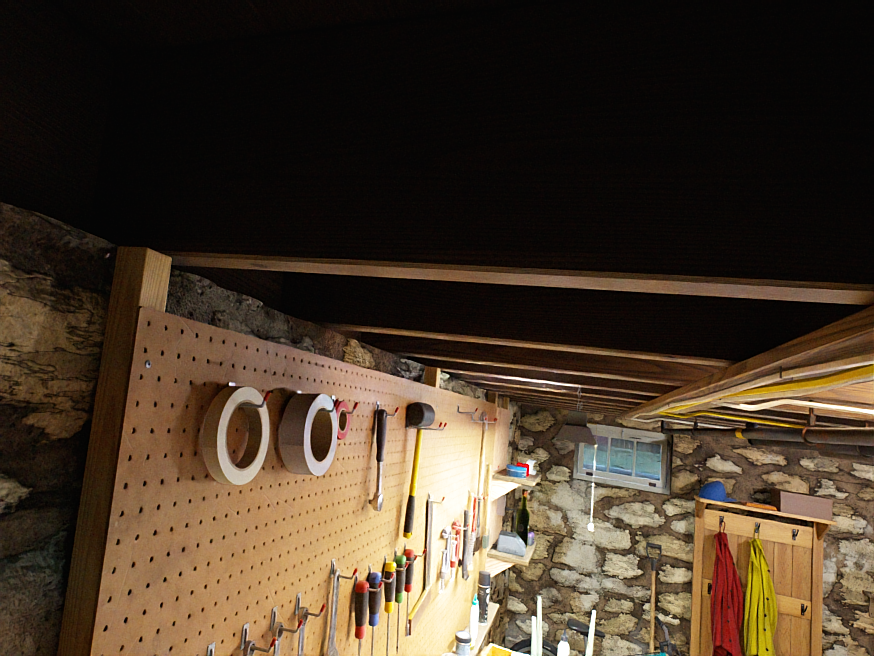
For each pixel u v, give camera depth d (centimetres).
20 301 49.5
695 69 46.1
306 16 58.7
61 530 56.5
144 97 67.4
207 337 66.8
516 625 421.4
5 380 49.1
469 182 51.7
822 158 42.1
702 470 393.8
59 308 53.0
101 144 68.8
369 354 129.9
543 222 48.8
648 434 415.4
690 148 45.4
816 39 43.3
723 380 86.0
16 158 58.9
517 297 94.4
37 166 61.2
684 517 393.5
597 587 405.7
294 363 86.9
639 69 47.7
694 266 44.2
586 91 49.0
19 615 51.2
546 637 414.5
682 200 45.2
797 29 43.9
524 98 50.9
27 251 51.2
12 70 58.0
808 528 361.3
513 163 50.4
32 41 59.8
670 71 46.8
